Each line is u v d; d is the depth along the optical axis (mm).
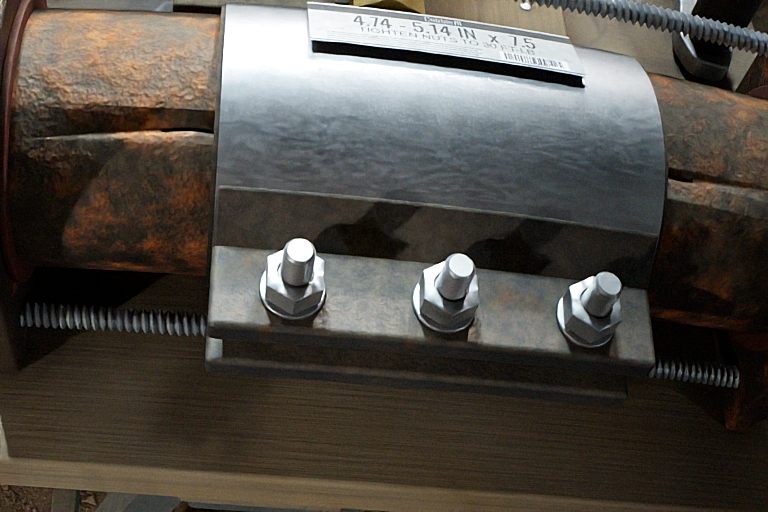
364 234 444
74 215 460
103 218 460
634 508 527
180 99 436
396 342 439
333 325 439
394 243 444
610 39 620
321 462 536
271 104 428
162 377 551
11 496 1442
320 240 447
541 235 436
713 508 524
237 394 548
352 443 538
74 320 535
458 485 531
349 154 429
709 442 535
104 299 565
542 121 422
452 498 537
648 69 613
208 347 475
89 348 557
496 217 434
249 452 538
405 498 543
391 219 439
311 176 434
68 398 549
